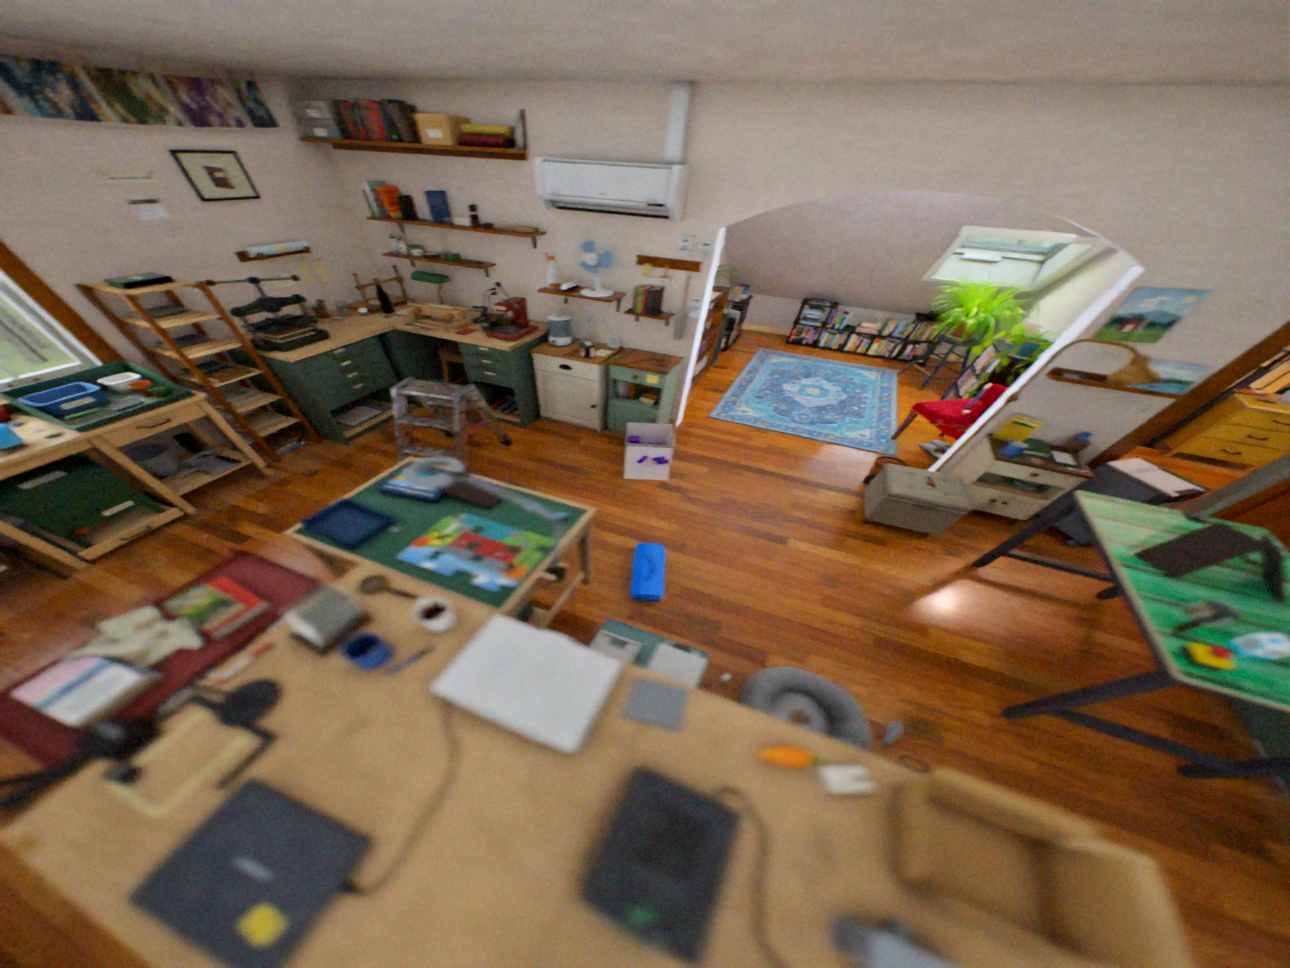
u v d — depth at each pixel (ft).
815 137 6.452
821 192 6.915
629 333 10.184
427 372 11.861
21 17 4.537
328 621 3.602
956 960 2.395
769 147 6.729
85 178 6.699
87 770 2.934
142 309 6.899
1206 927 4.377
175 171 7.509
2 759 5.107
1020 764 5.508
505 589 4.739
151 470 8.228
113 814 2.753
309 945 2.342
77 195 6.699
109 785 2.872
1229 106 4.984
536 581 5.105
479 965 2.310
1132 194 5.752
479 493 5.879
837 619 7.138
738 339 17.839
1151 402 7.434
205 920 2.357
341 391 9.816
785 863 2.695
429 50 5.159
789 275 15.292
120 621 4.026
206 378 8.030
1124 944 2.223
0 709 3.449
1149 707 6.167
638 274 9.024
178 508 8.199
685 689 3.539
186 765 2.981
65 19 4.526
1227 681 4.100
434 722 3.265
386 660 3.593
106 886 2.492
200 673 3.704
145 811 2.770
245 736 3.137
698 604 7.265
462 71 6.572
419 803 2.863
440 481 4.009
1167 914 2.579
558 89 7.140
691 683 5.232
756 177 7.072
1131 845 4.888
